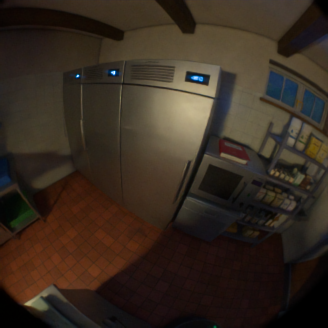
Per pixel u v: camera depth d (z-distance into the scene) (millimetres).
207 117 679
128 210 1713
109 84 944
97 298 388
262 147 1084
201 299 550
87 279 642
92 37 1434
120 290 633
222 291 596
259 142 1124
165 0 495
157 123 858
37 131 1303
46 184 1616
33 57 801
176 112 762
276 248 927
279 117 908
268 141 1060
